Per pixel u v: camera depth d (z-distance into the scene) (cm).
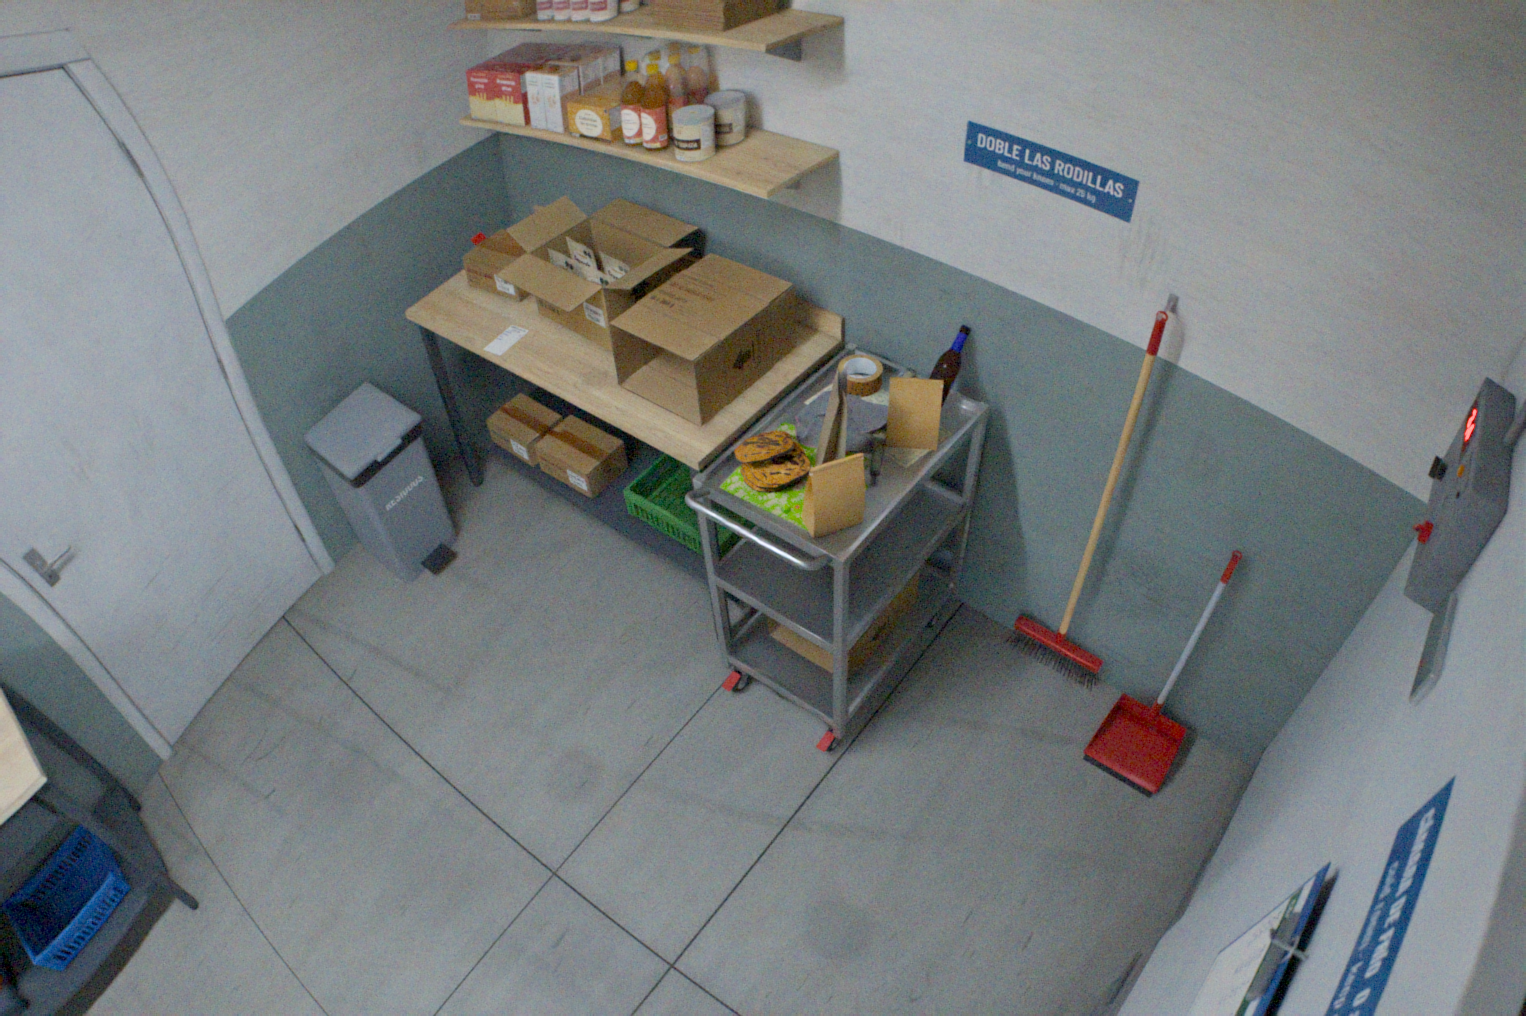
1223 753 280.3
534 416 309.0
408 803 257.8
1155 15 136.4
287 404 250.3
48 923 198.1
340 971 225.9
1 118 132.0
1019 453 245.7
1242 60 133.9
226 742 262.8
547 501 325.3
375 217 240.7
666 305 224.0
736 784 268.4
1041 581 277.4
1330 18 114.9
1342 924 78.5
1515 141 108.9
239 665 280.1
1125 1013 177.5
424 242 266.5
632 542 316.0
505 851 252.2
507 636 292.6
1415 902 62.4
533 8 187.2
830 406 200.2
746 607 302.8
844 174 209.5
